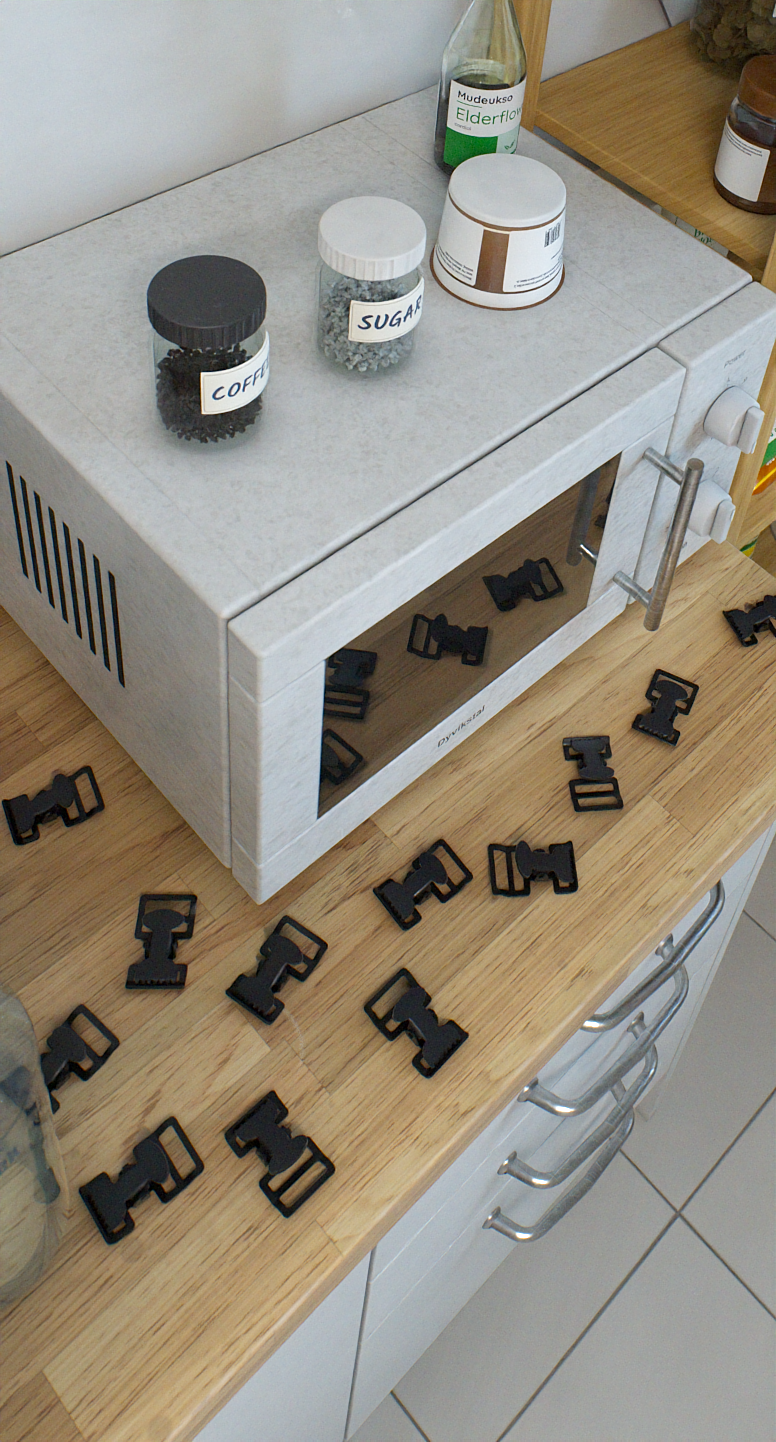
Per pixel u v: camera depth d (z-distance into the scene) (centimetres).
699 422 99.3
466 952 87.6
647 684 104.9
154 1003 82.8
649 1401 144.3
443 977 86.2
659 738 100.9
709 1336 149.4
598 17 135.0
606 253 100.9
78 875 88.0
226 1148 77.5
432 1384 143.0
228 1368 70.0
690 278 99.9
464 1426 140.7
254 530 77.0
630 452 92.8
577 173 108.3
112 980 83.5
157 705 85.0
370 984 85.3
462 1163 102.6
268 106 108.1
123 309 89.3
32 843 89.2
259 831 81.3
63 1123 77.3
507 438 85.7
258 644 71.6
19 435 83.6
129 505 77.1
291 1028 82.8
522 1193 127.6
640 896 92.0
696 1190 160.2
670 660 106.9
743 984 179.1
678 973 113.5
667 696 102.6
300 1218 75.4
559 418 87.3
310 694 77.1
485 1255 130.0
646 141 124.3
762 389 114.8
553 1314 149.0
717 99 131.7
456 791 96.0
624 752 100.2
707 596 112.2
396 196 102.7
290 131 111.3
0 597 100.0
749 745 102.1
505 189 93.3
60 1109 77.8
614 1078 106.7
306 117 111.9
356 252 81.6
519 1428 141.2
